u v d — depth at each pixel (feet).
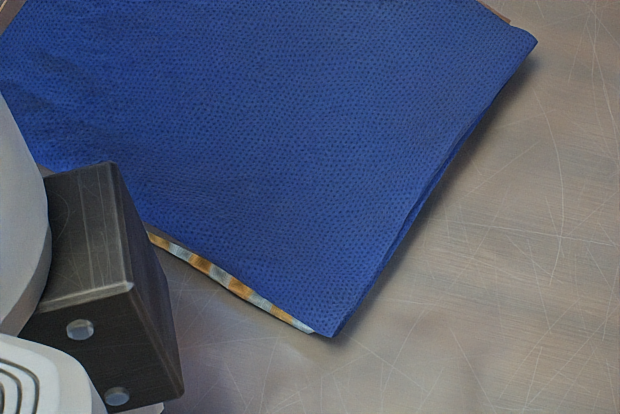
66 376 1.029
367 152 1.788
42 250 1.167
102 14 1.872
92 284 1.197
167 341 1.304
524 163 1.838
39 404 1.013
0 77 1.859
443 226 1.825
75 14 1.875
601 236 1.806
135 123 1.826
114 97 1.841
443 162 1.753
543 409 1.757
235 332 1.812
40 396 1.017
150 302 1.261
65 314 1.204
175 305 1.827
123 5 1.873
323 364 1.793
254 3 1.859
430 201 1.835
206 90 1.834
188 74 1.842
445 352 1.785
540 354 1.775
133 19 1.867
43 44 1.868
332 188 1.783
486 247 1.814
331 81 1.824
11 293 1.136
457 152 1.848
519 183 1.832
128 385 1.302
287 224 1.767
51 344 1.234
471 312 1.795
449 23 1.829
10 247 1.117
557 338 1.778
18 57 1.868
